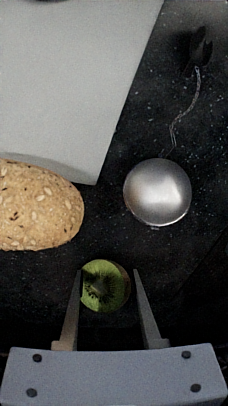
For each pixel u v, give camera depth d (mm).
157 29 158
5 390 121
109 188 229
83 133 195
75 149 201
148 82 182
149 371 141
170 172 188
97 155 208
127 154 213
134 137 206
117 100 185
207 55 160
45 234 177
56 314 320
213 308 407
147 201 188
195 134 215
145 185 188
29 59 154
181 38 164
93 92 178
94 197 231
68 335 183
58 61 159
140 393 127
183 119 205
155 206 188
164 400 121
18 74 158
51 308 310
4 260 250
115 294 248
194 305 382
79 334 340
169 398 122
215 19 157
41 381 131
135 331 379
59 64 161
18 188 167
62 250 258
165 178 186
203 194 255
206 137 219
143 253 285
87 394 125
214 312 417
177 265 311
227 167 243
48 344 309
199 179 244
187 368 142
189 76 182
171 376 137
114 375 139
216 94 196
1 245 175
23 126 181
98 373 140
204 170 239
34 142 190
